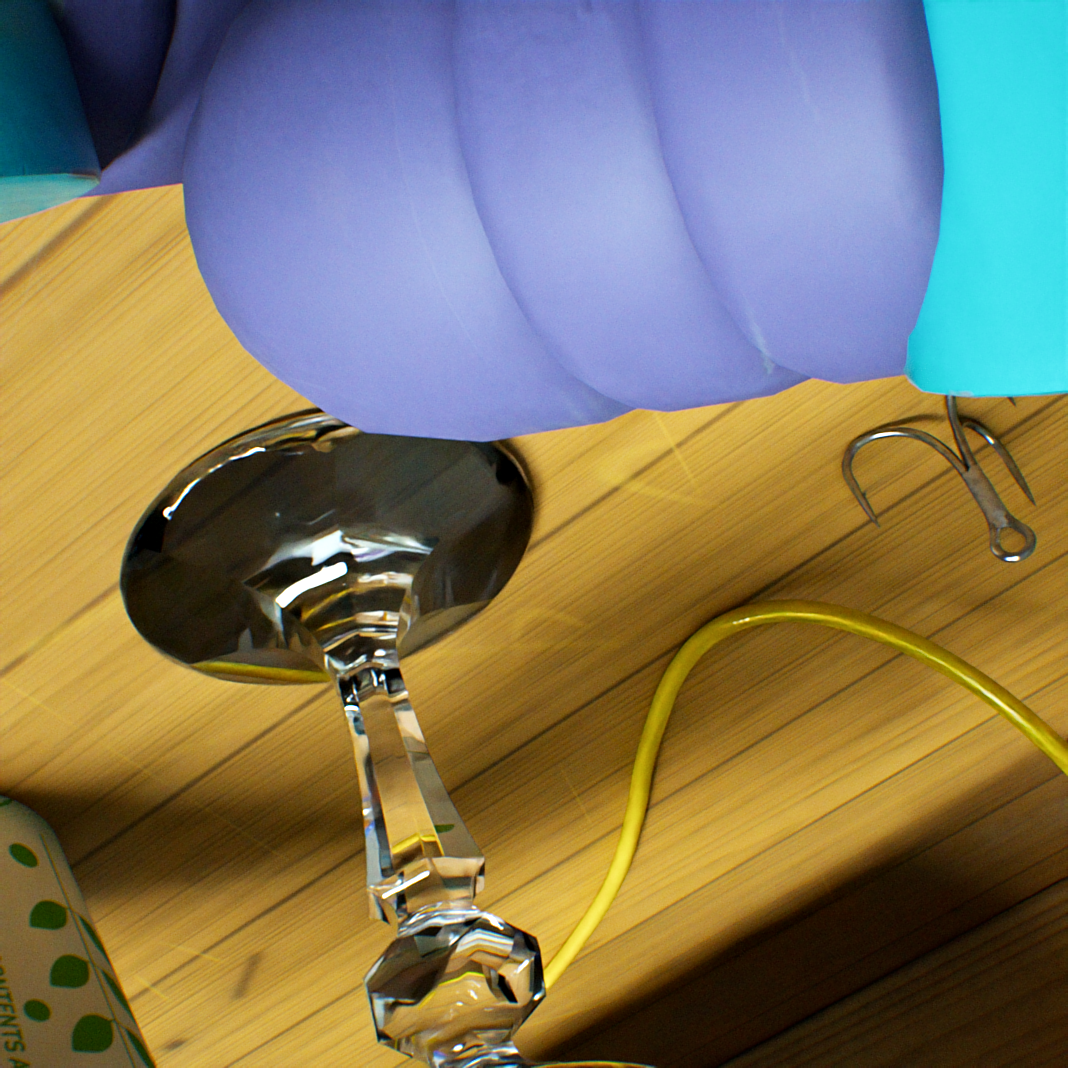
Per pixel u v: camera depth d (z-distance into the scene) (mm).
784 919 429
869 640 324
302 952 357
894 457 276
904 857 420
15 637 244
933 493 289
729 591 294
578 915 386
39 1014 235
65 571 235
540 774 326
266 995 369
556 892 372
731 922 419
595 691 307
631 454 254
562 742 319
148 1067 246
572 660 296
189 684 266
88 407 212
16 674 251
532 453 246
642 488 262
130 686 262
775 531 283
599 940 402
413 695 289
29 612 240
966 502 295
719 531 278
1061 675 363
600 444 250
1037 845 442
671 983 440
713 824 369
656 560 279
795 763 357
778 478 271
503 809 333
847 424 265
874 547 297
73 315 199
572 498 258
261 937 345
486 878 356
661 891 390
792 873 406
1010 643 344
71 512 226
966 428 276
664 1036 472
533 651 290
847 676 333
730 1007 470
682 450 257
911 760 375
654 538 274
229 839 309
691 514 272
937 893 448
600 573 277
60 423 212
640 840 364
